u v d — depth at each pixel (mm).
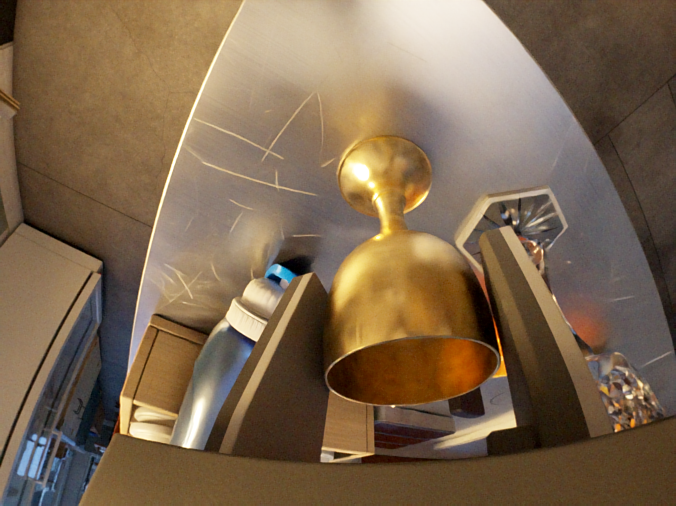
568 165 128
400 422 368
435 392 92
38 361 1030
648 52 655
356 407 302
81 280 1353
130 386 191
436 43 95
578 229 157
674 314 1891
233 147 129
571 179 133
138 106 908
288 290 89
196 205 153
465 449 593
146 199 1219
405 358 104
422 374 99
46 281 1221
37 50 681
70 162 1048
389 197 120
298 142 128
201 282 201
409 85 108
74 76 785
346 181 139
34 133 920
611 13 602
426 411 407
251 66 103
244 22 90
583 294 204
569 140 118
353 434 281
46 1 568
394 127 122
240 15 88
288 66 103
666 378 401
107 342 2325
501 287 58
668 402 586
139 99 889
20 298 1092
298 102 115
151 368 208
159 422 210
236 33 93
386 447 488
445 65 101
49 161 1030
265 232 167
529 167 131
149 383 201
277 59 101
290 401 67
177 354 227
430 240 80
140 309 230
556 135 117
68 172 1084
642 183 1051
